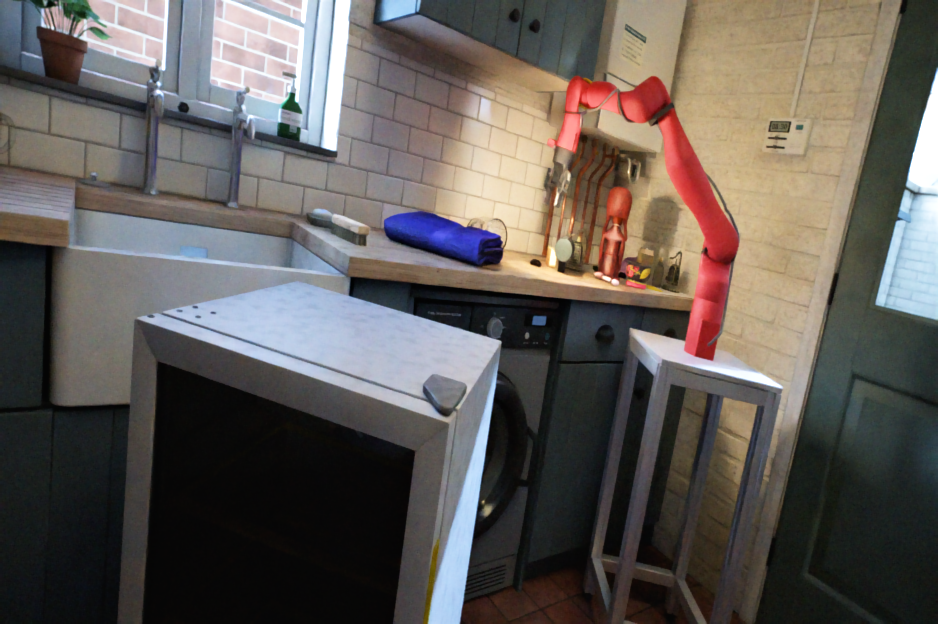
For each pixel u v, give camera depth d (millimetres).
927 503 1677
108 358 1027
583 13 1944
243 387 722
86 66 1534
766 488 2051
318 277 1240
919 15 1733
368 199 1932
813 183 1956
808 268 1959
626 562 1627
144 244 1403
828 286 1894
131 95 1590
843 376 1859
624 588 1645
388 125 1920
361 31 1808
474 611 1815
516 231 2370
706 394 2262
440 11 1612
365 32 1817
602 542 1964
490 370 986
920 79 1723
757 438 1560
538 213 2427
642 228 2549
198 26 1655
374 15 1815
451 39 1786
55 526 1041
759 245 2105
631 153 2614
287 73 1736
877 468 1778
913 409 1712
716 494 2212
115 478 1085
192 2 1635
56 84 1352
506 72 2064
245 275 1144
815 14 1959
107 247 1357
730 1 2235
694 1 2367
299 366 721
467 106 2099
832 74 1919
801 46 2004
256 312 901
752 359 2111
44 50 1373
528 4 1795
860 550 1810
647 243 2526
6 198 985
